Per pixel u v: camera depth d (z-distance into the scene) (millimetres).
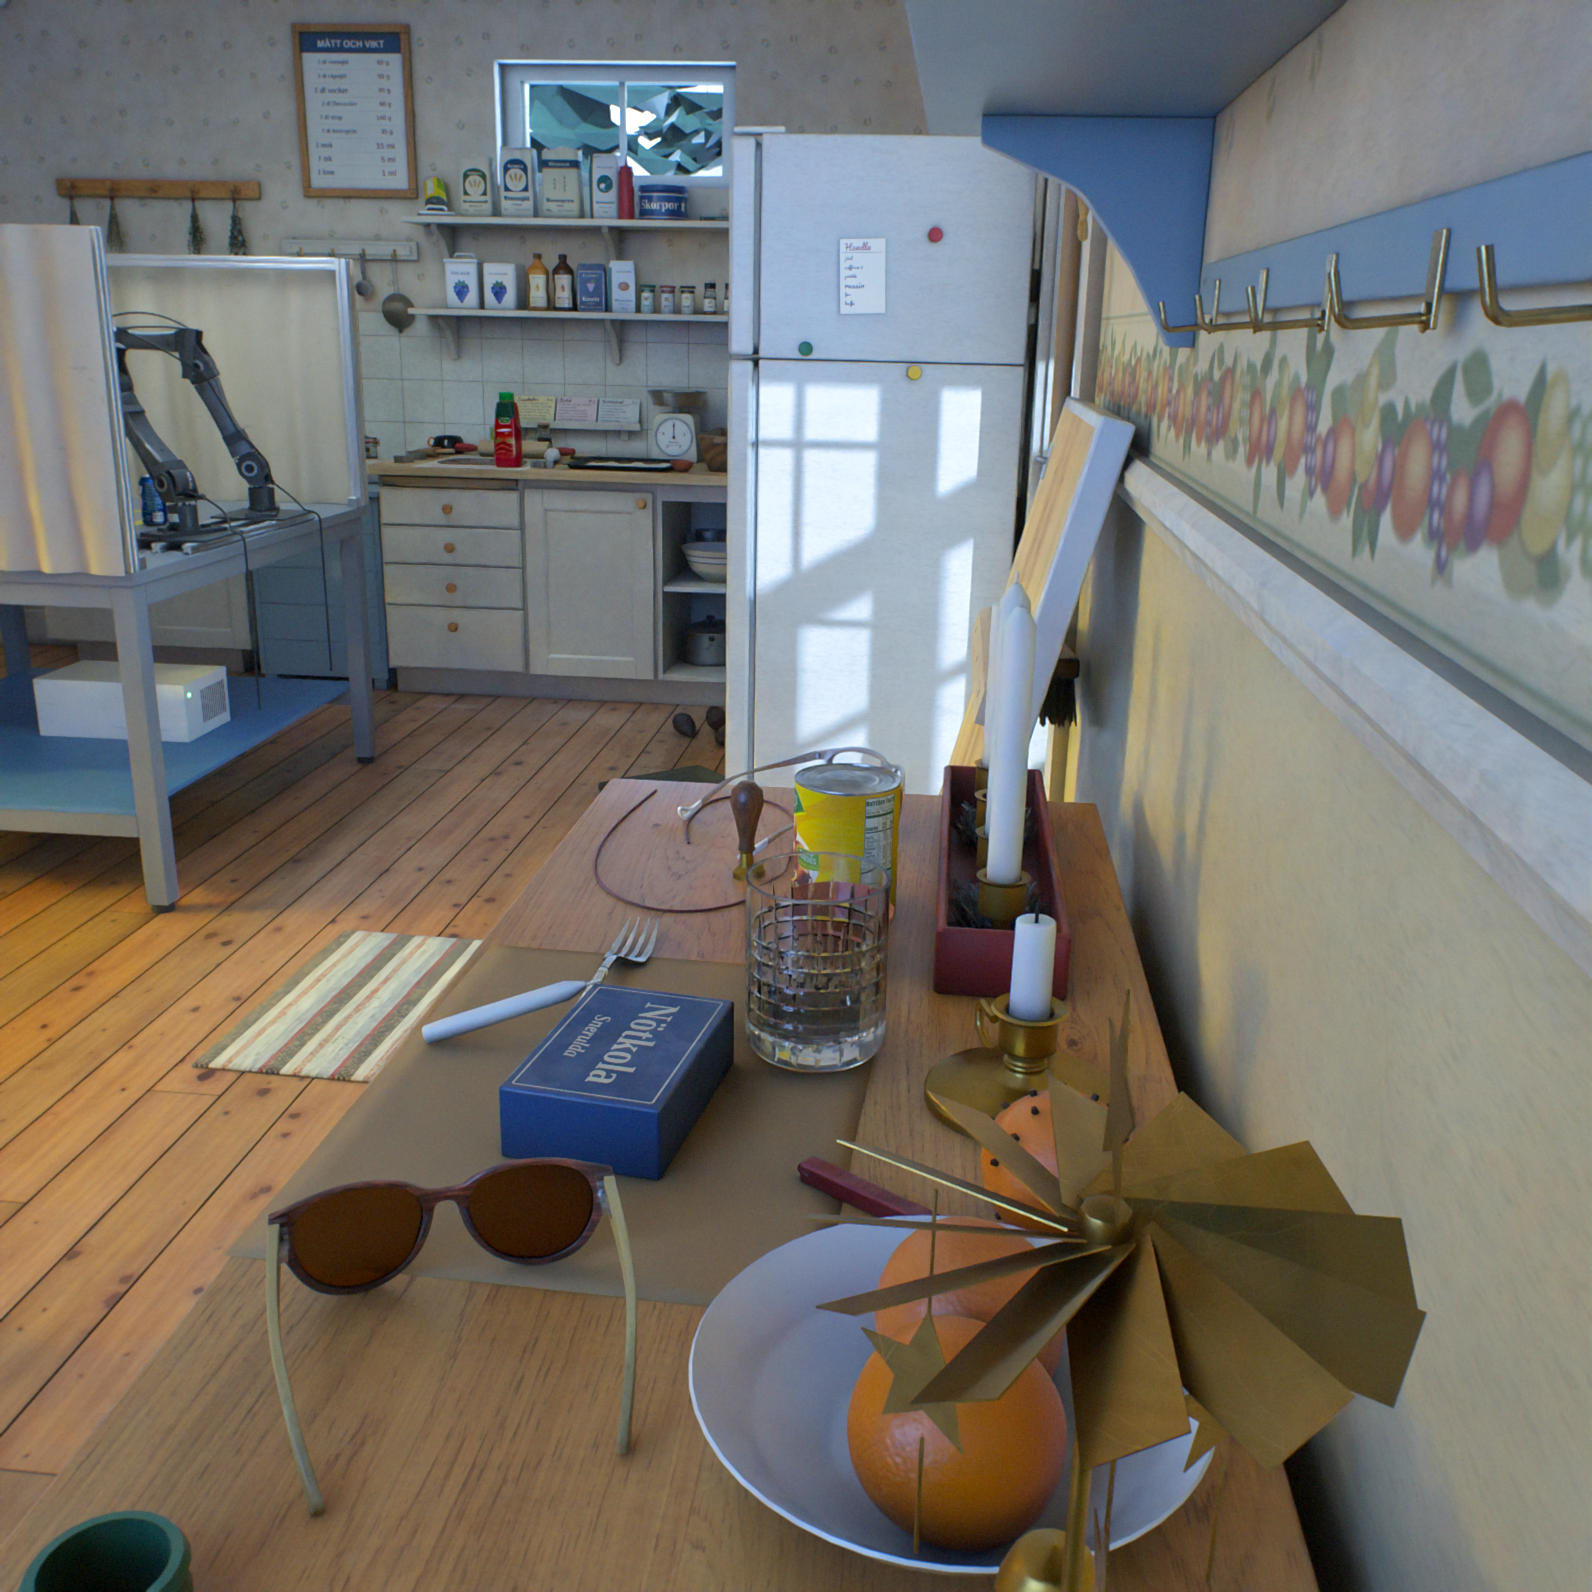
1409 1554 482
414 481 4960
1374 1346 248
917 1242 559
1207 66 832
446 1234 686
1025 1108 681
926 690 3169
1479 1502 426
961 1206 719
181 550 3334
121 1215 2163
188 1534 514
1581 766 365
